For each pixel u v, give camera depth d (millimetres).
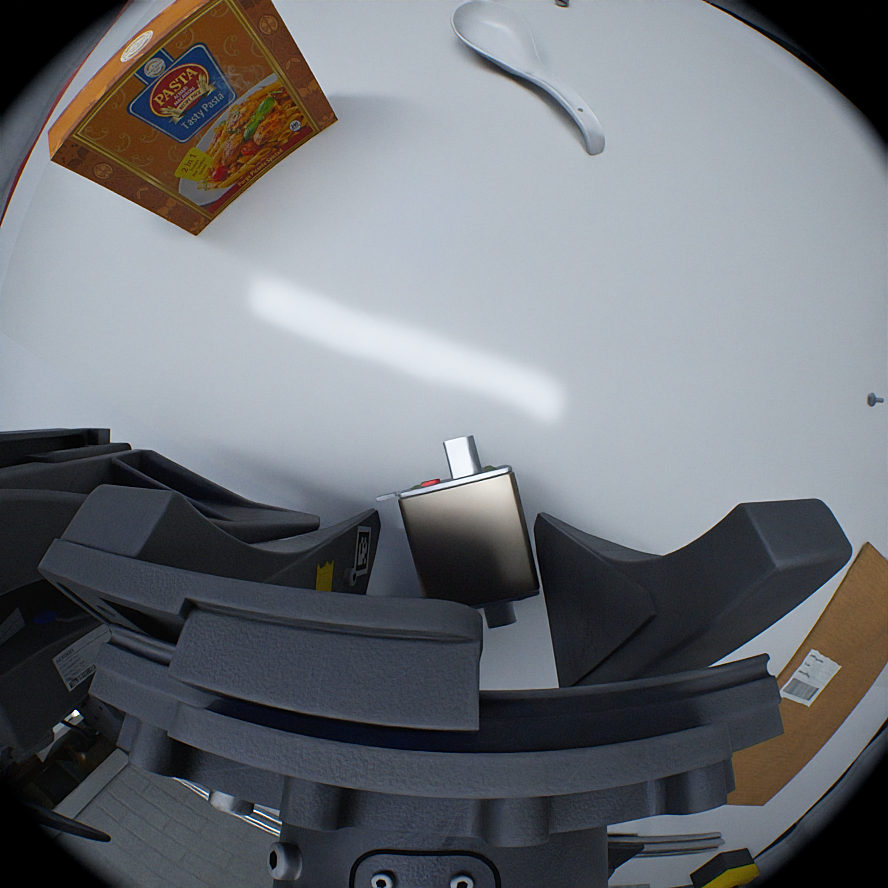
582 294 193
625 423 198
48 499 54
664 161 174
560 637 110
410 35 179
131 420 237
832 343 171
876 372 165
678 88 162
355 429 216
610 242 187
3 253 249
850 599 180
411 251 201
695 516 198
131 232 220
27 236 239
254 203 207
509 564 134
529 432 205
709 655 54
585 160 181
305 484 223
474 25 161
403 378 210
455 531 137
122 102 93
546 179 186
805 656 192
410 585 224
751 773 210
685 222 178
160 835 546
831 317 169
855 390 171
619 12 154
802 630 194
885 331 159
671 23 149
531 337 199
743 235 173
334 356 213
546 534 132
